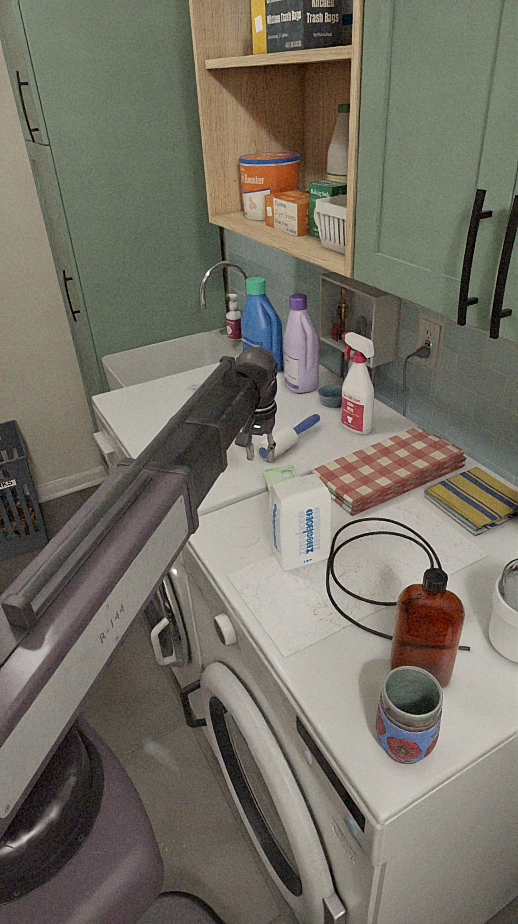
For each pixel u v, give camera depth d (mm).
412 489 1300
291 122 1657
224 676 1202
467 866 1069
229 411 852
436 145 902
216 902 1504
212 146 1584
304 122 1674
